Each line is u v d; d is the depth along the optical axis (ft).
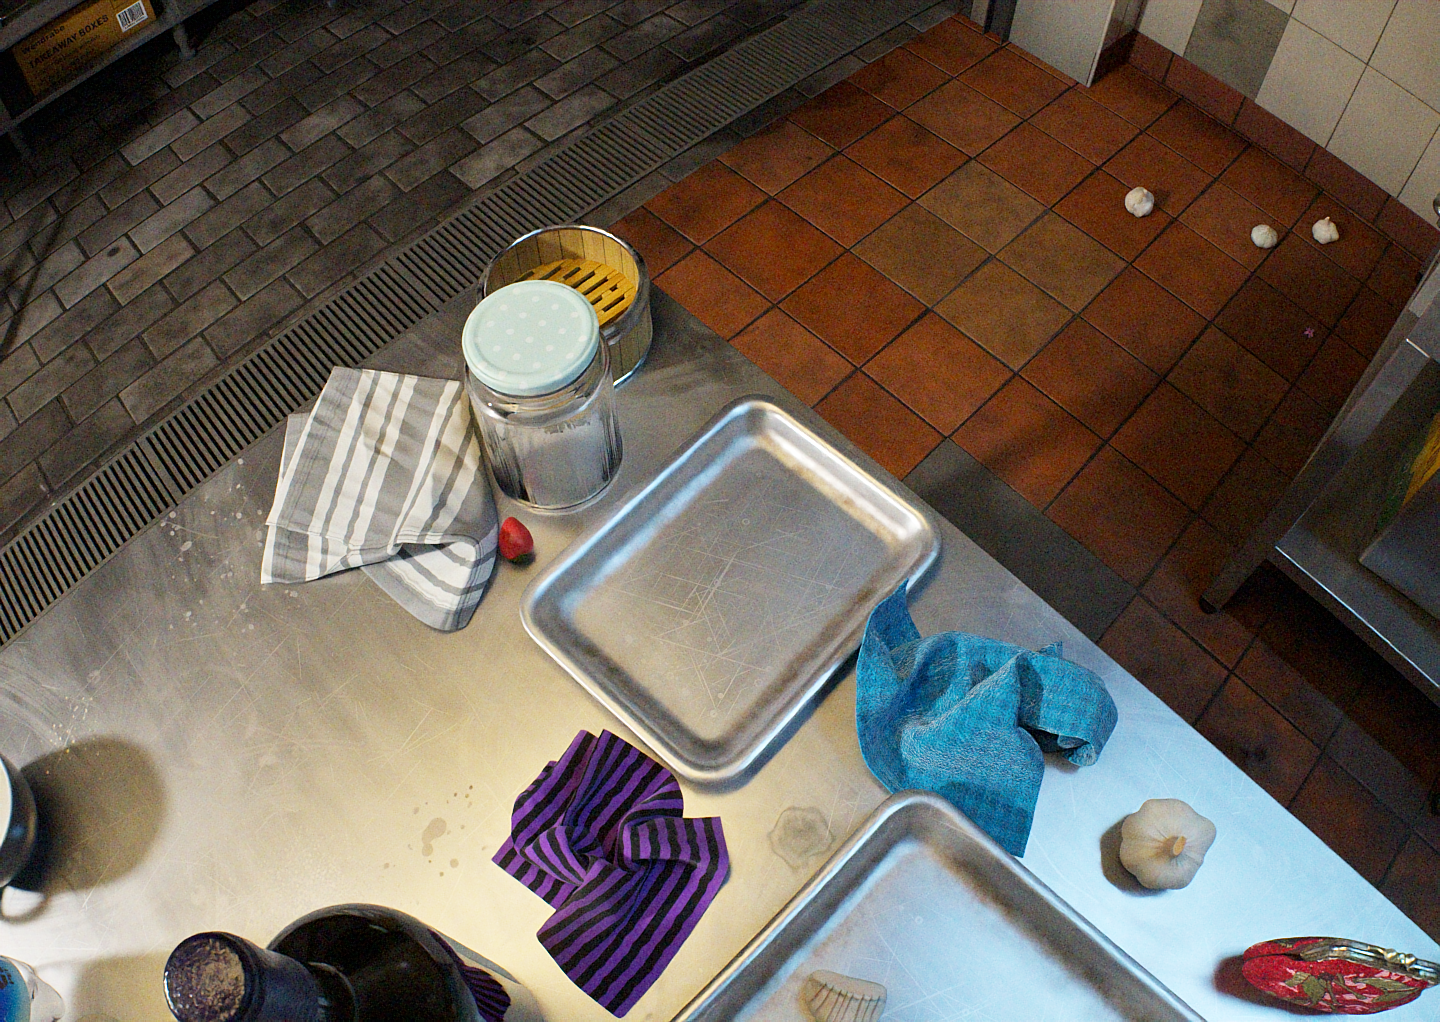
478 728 2.160
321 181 6.929
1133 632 5.272
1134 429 5.938
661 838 1.969
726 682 2.227
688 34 7.807
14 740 2.079
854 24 7.932
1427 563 4.258
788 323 6.274
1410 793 4.781
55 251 6.628
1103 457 5.829
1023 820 2.073
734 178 6.927
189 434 5.834
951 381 6.082
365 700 2.182
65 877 1.927
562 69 7.564
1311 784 4.829
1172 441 5.902
